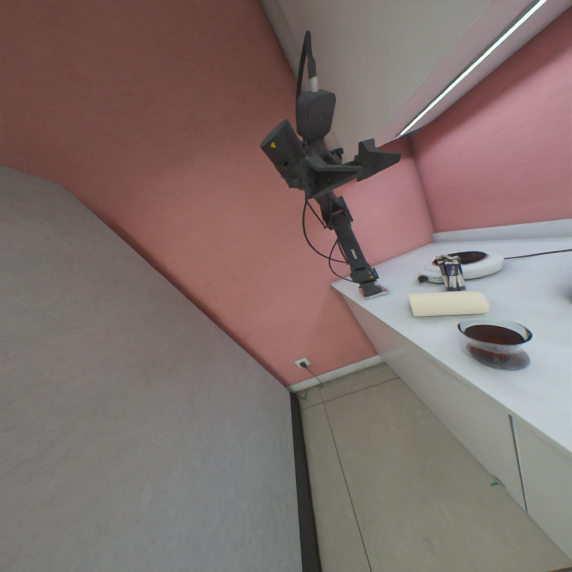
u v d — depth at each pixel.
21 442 0.237
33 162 0.584
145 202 0.656
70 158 0.587
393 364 0.799
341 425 0.849
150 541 0.279
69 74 0.510
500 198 0.511
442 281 0.453
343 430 0.825
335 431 0.835
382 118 0.377
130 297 0.512
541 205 0.448
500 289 0.361
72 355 0.332
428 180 0.664
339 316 0.939
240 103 0.563
